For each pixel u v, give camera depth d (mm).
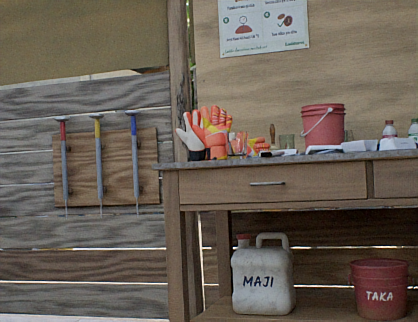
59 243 3104
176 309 2104
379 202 1886
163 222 2913
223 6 2795
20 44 3198
